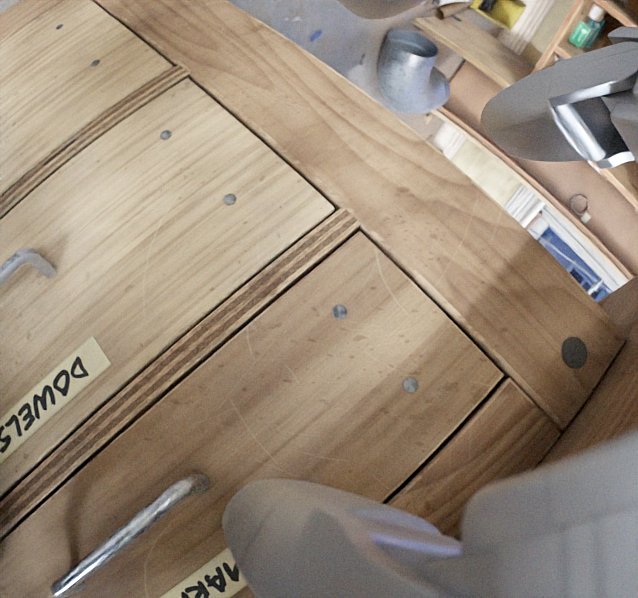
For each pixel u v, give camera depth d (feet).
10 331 0.891
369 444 0.847
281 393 0.874
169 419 0.849
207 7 1.245
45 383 0.857
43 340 0.888
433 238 0.987
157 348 0.894
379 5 0.293
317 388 0.879
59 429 0.829
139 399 0.859
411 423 0.861
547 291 0.955
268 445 0.841
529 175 5.988
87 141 1.062
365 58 4.273
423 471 0.833
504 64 4.199
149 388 0.867
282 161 1.044
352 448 0.843
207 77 1.131
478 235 0.993
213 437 0.842
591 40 3.588
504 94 0.362
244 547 0.178
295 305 0.932
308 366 0.893
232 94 1.109
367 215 0.999
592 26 3.492
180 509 0.793
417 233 0.989
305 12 3.161
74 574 0.625
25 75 1.161
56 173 1.029
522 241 0.993
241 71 1.139
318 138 1.065
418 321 0.928
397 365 0.898
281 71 1.141
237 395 0.870
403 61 4.048
